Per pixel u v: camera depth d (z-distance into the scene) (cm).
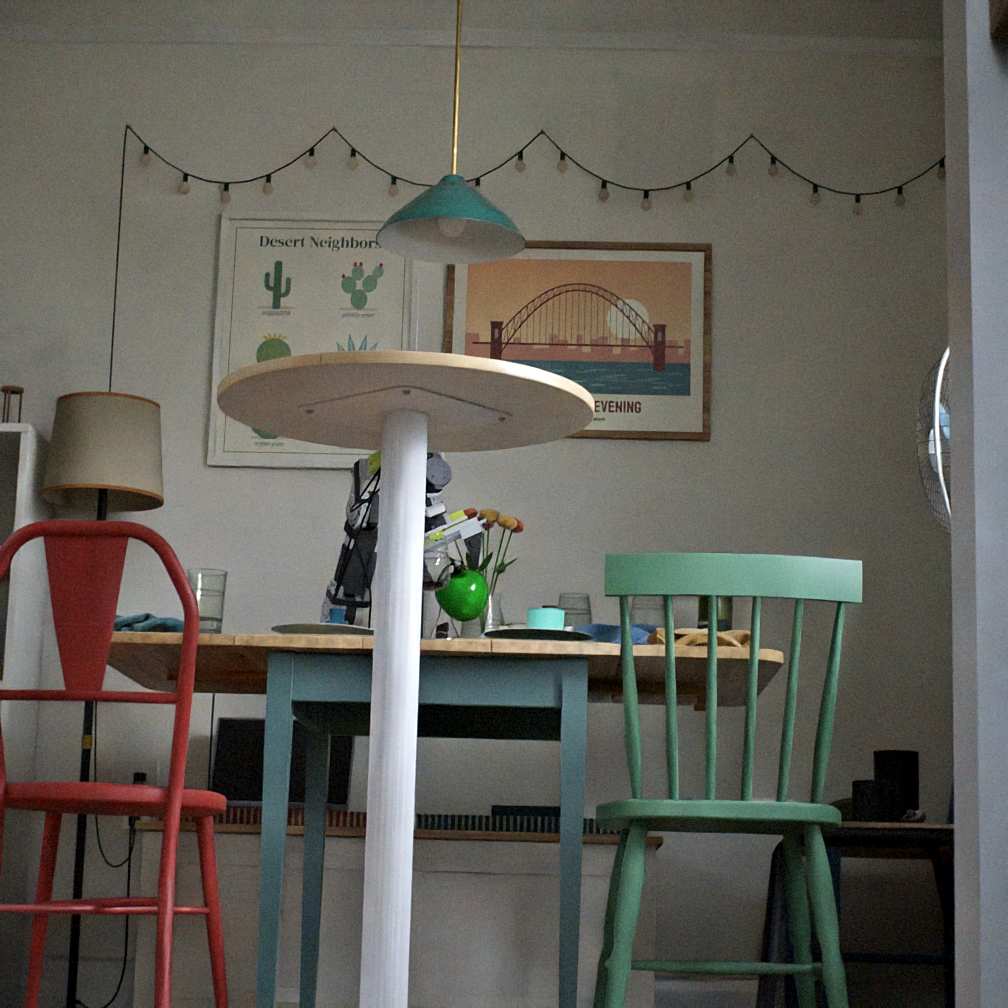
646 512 533.5
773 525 532.1
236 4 563.2
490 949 477.1
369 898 336.5
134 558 534.4
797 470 534.7
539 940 477.2
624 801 373.6
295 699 406.9
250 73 559.2
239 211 551.8
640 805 370.8
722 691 450.6
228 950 478.5
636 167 551.4
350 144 552.2
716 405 538.5
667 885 515.3
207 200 552.6
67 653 374.4
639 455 536.4
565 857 398.9
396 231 455.3
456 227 447.7
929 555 529.6
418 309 545.3
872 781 427.9
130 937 516.0
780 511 532.7
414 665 344.3
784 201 548.6
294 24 561.7
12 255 551.0
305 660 408.3
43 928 402.9
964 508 192.0
